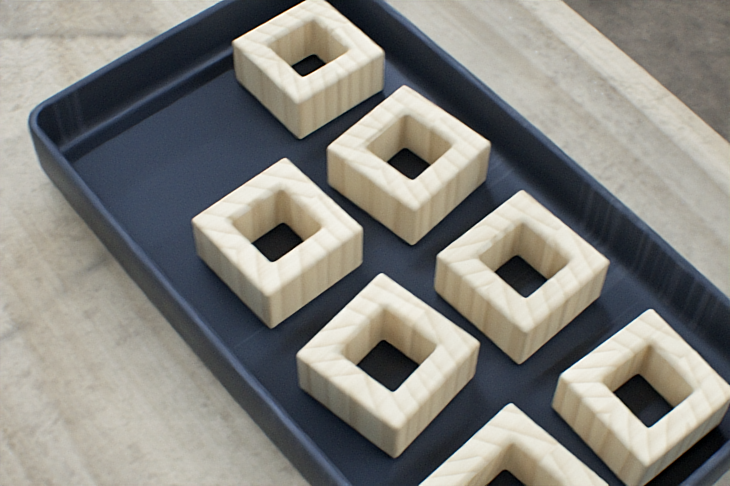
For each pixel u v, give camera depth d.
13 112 0.378
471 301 0.323
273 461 0.312
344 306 0.335
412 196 0.333
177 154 0.364
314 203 0.332
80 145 0.366
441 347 0.307
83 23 0.400
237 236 0.325
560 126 0.375
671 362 0.305
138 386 0.324
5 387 0.323
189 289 0.337
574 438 0.313
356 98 0.371
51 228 0.352
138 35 0.396
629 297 0.337
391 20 0.373
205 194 0.356
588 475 0.287
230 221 0.329
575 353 0.327
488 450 0.291
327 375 0.302
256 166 0.362
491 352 0.327
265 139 0.368
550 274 0.335
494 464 0.296
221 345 0.306
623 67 0.390
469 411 0.317
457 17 0.402
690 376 0.302
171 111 0.374
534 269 0.342
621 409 0.297
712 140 0.373
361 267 0.342
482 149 0.343
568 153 0.369
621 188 0.362
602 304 0.336
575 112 0.379
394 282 0.318
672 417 0.296
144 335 0.332
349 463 0.308
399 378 0.322
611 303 0.336
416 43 0.369
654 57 1.434
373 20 0.382
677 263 0.321
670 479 0.306
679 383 0.307
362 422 0.306
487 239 0.326
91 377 0.325
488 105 0.356
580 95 0.383
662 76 1.417
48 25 0.399
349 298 0.336
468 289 0.320
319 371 0.303
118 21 0.400
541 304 0.314
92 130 0.368
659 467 0.299
